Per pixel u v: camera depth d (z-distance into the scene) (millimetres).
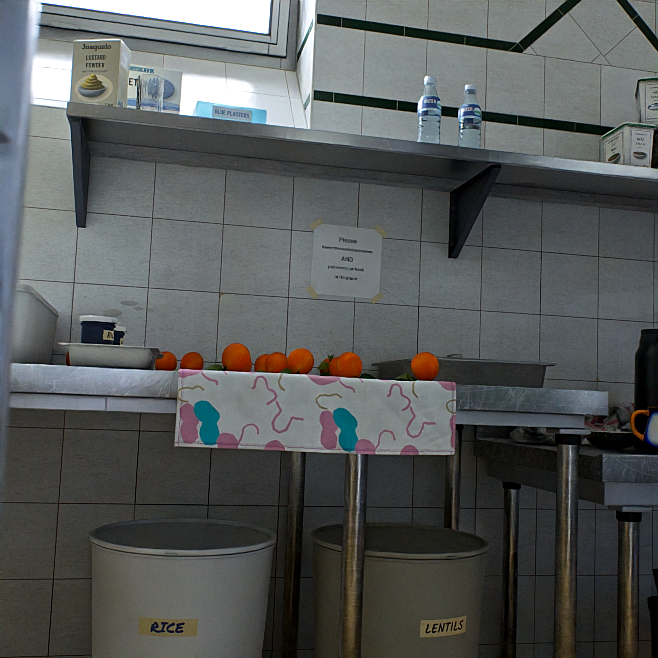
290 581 2151
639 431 2120
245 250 2290
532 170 2272
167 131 2064
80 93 1956
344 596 1533
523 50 2531
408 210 2407
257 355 2274
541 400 1608
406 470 2343
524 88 2522
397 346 2366
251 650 1676
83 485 2145
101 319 1498
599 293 2524
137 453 2183
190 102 2372
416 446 1536
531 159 2131
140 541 1690
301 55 2590
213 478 2221
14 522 2101
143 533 1786
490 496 2394
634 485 1749
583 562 2443
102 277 2197
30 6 404
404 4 2455
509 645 2270
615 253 2548
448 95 2463
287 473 2267
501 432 2374
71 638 2110
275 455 2264
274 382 1489
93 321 1498
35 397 1437
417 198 2416
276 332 2291
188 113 2319
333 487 2293
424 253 2407
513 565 2290
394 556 1637
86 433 2157
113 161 2228
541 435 2138
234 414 1467
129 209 2227
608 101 2584
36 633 2092
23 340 1578
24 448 2120
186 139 2123
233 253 2281
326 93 2378
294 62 2677
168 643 1572
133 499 2171
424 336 2387
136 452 2182
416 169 2309
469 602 1701
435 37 2469
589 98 2570
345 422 1509
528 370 1863
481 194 2198
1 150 394
